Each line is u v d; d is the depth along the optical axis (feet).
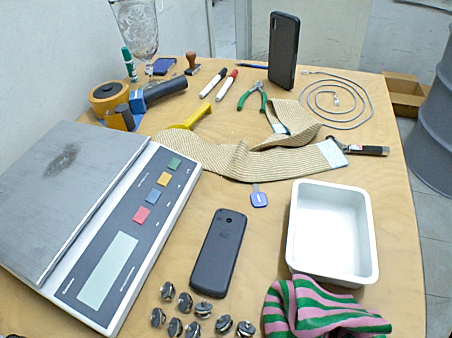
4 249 1.013
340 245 1.093
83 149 1.447
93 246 1.061
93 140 1.498
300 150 1.529
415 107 5.728
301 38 6.541
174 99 2.146
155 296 1.037
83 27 2.001
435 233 3.805
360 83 2.038
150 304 1.015
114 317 0.916
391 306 0.892
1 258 0.982
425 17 5.499
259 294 1.001
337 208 1.224
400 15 5.755
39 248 1.006
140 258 1.073
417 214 4.108
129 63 2.323
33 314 1.007
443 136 3.929
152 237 1.140
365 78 2.089
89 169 1.320
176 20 3.318
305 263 1.058
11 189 1.275
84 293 0.941
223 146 1.629
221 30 11.682
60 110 1.962
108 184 1.229
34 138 1.789
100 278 0.989
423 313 0.844
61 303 0.903
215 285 0.998
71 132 1.587
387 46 6.359
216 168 1.497
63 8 1.787
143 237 1.132
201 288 0.998
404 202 1.209
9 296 1.068
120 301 0.955
